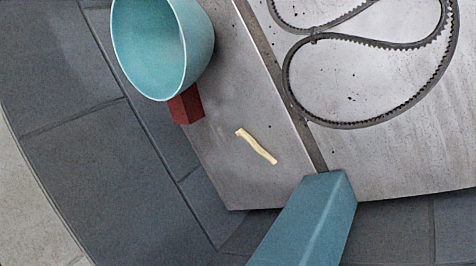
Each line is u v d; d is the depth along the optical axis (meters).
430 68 0.264
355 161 0.368
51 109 0.400
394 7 0.260
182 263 0.501
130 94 0.522
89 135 0.439
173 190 0.536
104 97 0.478
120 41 0.402
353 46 0.305
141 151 0.506
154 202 0.497
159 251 0.474
